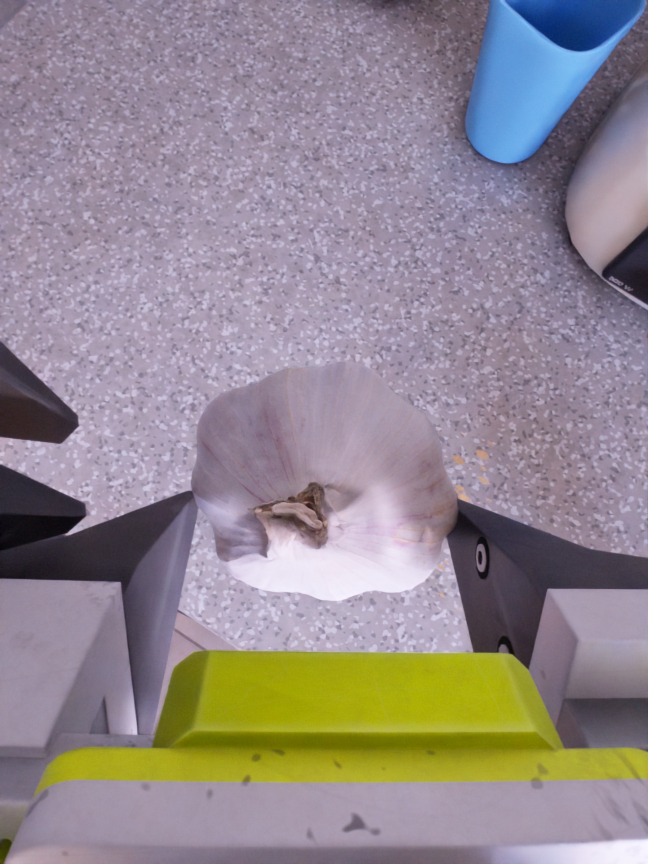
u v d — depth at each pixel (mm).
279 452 116
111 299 336
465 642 307
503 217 359
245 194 354
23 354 327
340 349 337
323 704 50
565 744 79
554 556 103
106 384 326
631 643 77
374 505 115
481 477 325
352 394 119
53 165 352
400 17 386
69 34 372
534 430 332
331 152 363
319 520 87
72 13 375
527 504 323
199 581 307
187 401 326
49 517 89
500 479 326
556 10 314
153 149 357
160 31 375
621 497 327
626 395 339
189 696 52
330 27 382
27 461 315
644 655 78
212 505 123
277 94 369
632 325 349
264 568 120
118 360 329
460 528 133
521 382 338
